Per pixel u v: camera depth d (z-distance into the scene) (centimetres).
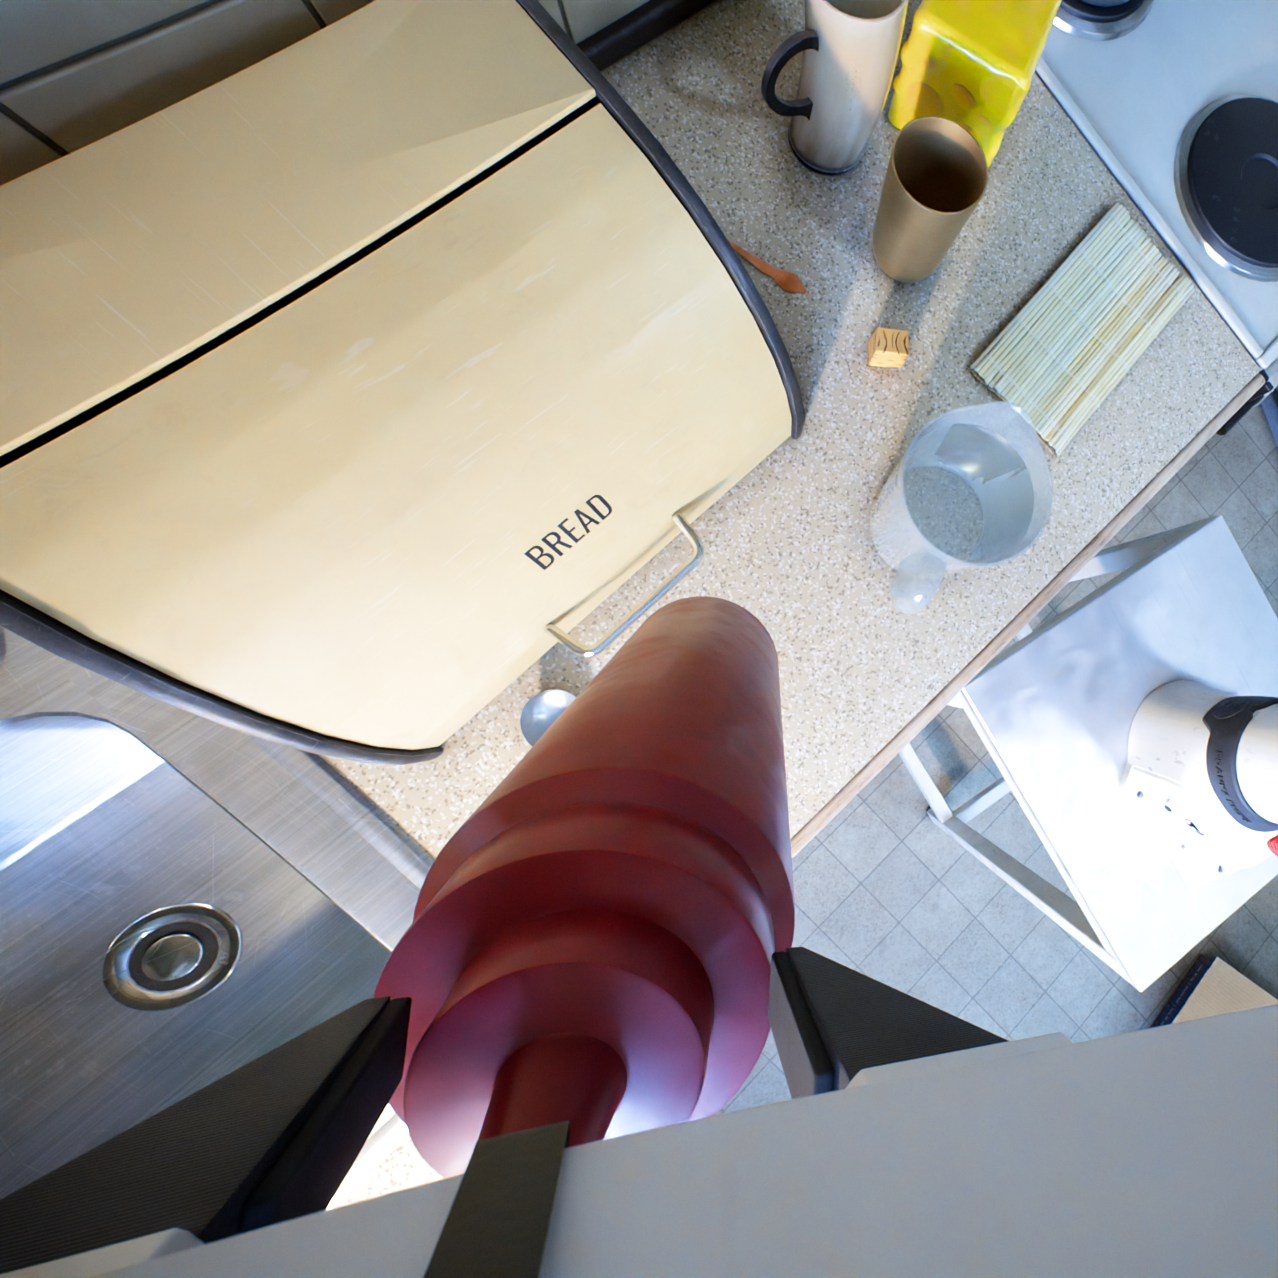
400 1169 45.7
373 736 39.9
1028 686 68.3
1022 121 62.9
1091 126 64.2
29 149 36.3
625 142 36.4
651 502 44.9
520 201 34.8
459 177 33.8
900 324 58.5
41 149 36.6
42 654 43.1
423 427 34.3
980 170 49.8
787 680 54.1
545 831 8.3
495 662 43.8
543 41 35.2
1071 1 63.8
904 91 55.9
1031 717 68.1
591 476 40.3
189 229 31.0
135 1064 54.9
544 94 35.0
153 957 55.2
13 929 53.8
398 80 33.4
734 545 53.8
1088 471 62.0
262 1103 5.6
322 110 32.6
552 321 35.9
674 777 9.5
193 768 44.3
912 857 142.7
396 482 34.3
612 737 10.4
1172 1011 151.5
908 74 54.3
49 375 29.5
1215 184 66.5
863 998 7.5
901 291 58.8
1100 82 65.5
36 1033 53.8
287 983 57.2
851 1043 6.6
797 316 56.3
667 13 53.8
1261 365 67.5
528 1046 7.2
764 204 56.3
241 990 56.5
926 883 143.0
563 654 50.2
